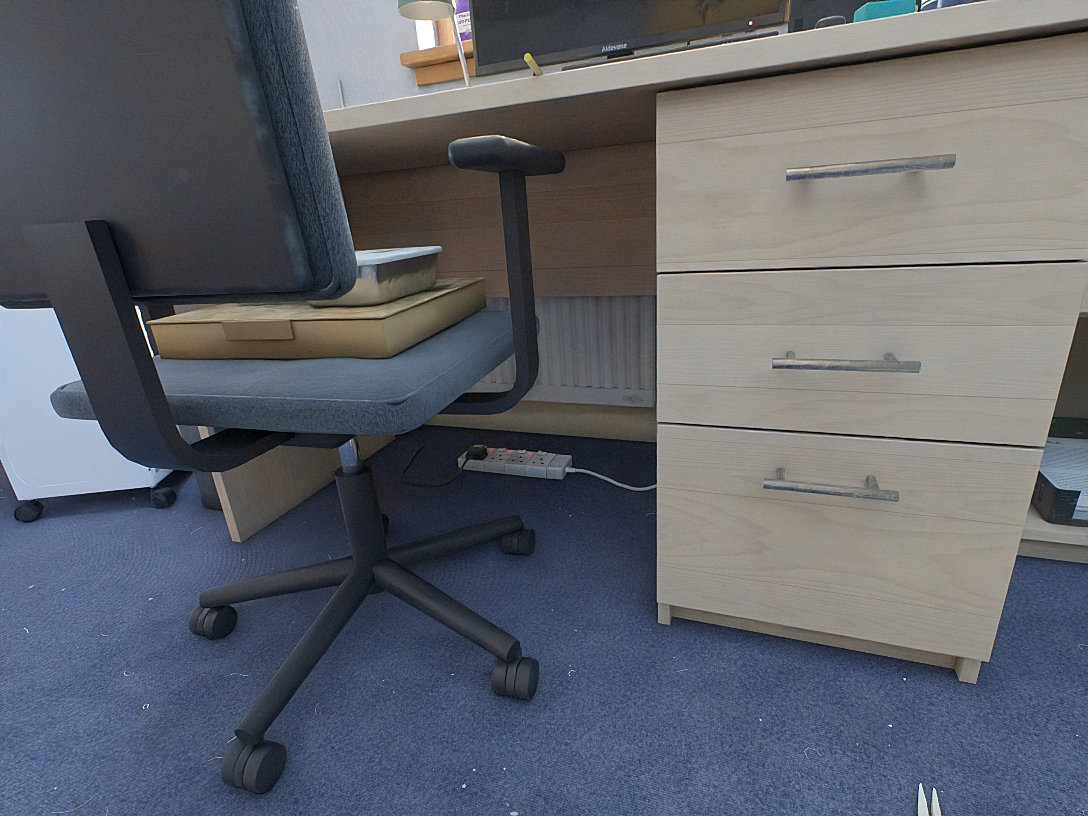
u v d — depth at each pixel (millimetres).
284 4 360
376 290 629
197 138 379
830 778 597
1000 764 599
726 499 708
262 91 365
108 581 1039
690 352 660
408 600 786
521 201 597
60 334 1158
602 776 617
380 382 523
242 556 1087
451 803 601
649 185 1104
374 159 1034
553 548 1038
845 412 622
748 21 868
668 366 675
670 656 773
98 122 395
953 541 628
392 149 909
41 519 1295
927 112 508
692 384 672
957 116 502
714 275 621
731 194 587
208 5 338
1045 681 692
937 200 528
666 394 688
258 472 1166
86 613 953
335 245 420
